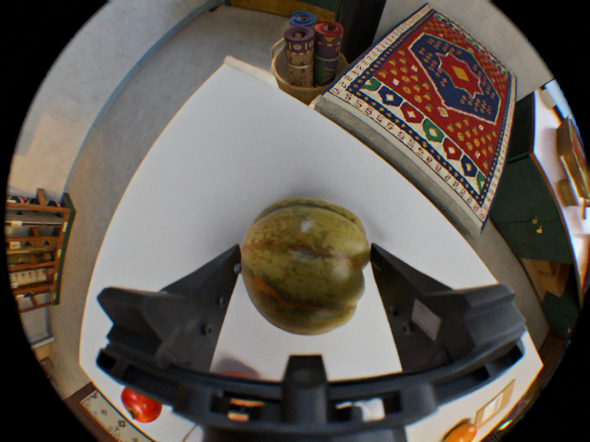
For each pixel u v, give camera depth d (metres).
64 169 0.886
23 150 0.409
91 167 1.010
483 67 0.378
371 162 0.192
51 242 0.840
